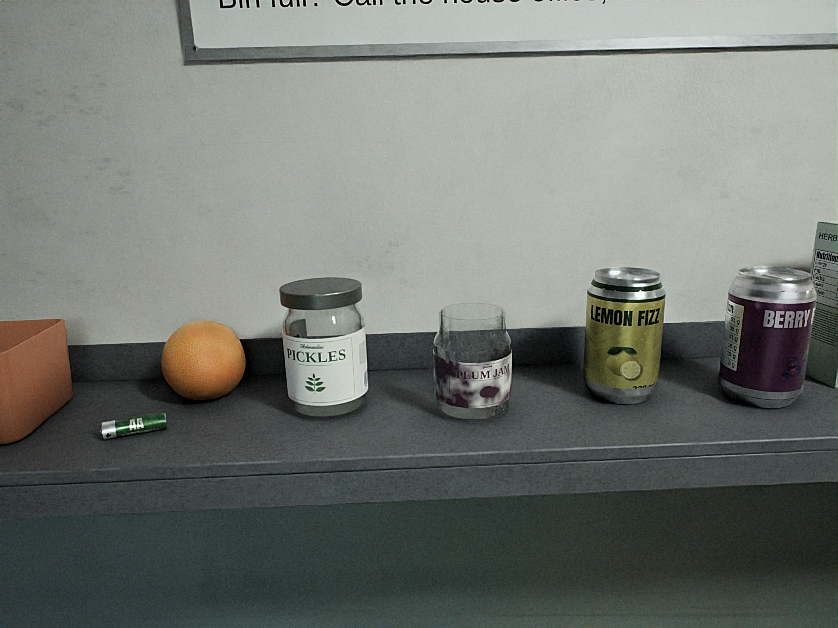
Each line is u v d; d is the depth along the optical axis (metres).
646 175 0.590
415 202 0.589
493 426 0.494
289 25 0.537
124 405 0.558
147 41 0.541
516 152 0.579
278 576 0.699
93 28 0.537
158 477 0.448
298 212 0.587
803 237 0.613
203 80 0.552
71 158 0.566
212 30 0.536
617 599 0.726
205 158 0.570
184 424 0.515
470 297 0.617
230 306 0.610
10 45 0.538
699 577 0.721
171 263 0.596
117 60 0.545
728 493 0.691
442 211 0.592
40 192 0.573
